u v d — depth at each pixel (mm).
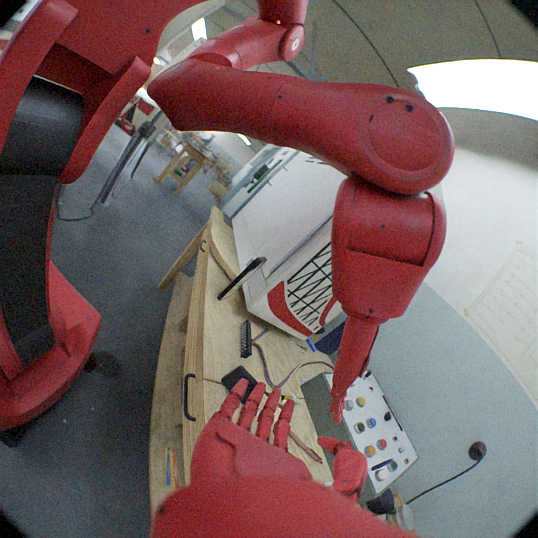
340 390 182
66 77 83
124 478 342
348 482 66
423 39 537
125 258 1205
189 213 2796
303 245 480
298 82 122
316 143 137
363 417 368
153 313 1114
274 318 536
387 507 205
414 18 403
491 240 483
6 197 93
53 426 282
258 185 3284
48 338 245
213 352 351
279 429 154
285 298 503
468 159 675
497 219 478
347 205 140
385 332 695
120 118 1236
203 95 153
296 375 505
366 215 137
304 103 122
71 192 1029
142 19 72
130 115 1257
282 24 182
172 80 156
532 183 326
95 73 108
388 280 144
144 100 1218
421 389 475
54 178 159
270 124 149
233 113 156
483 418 259
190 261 1913
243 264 661
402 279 138
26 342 185
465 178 667
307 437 334
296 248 485
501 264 422
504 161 473
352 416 362
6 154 63
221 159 7528
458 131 781
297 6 137
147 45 113
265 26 180
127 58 113
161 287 1304
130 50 105
